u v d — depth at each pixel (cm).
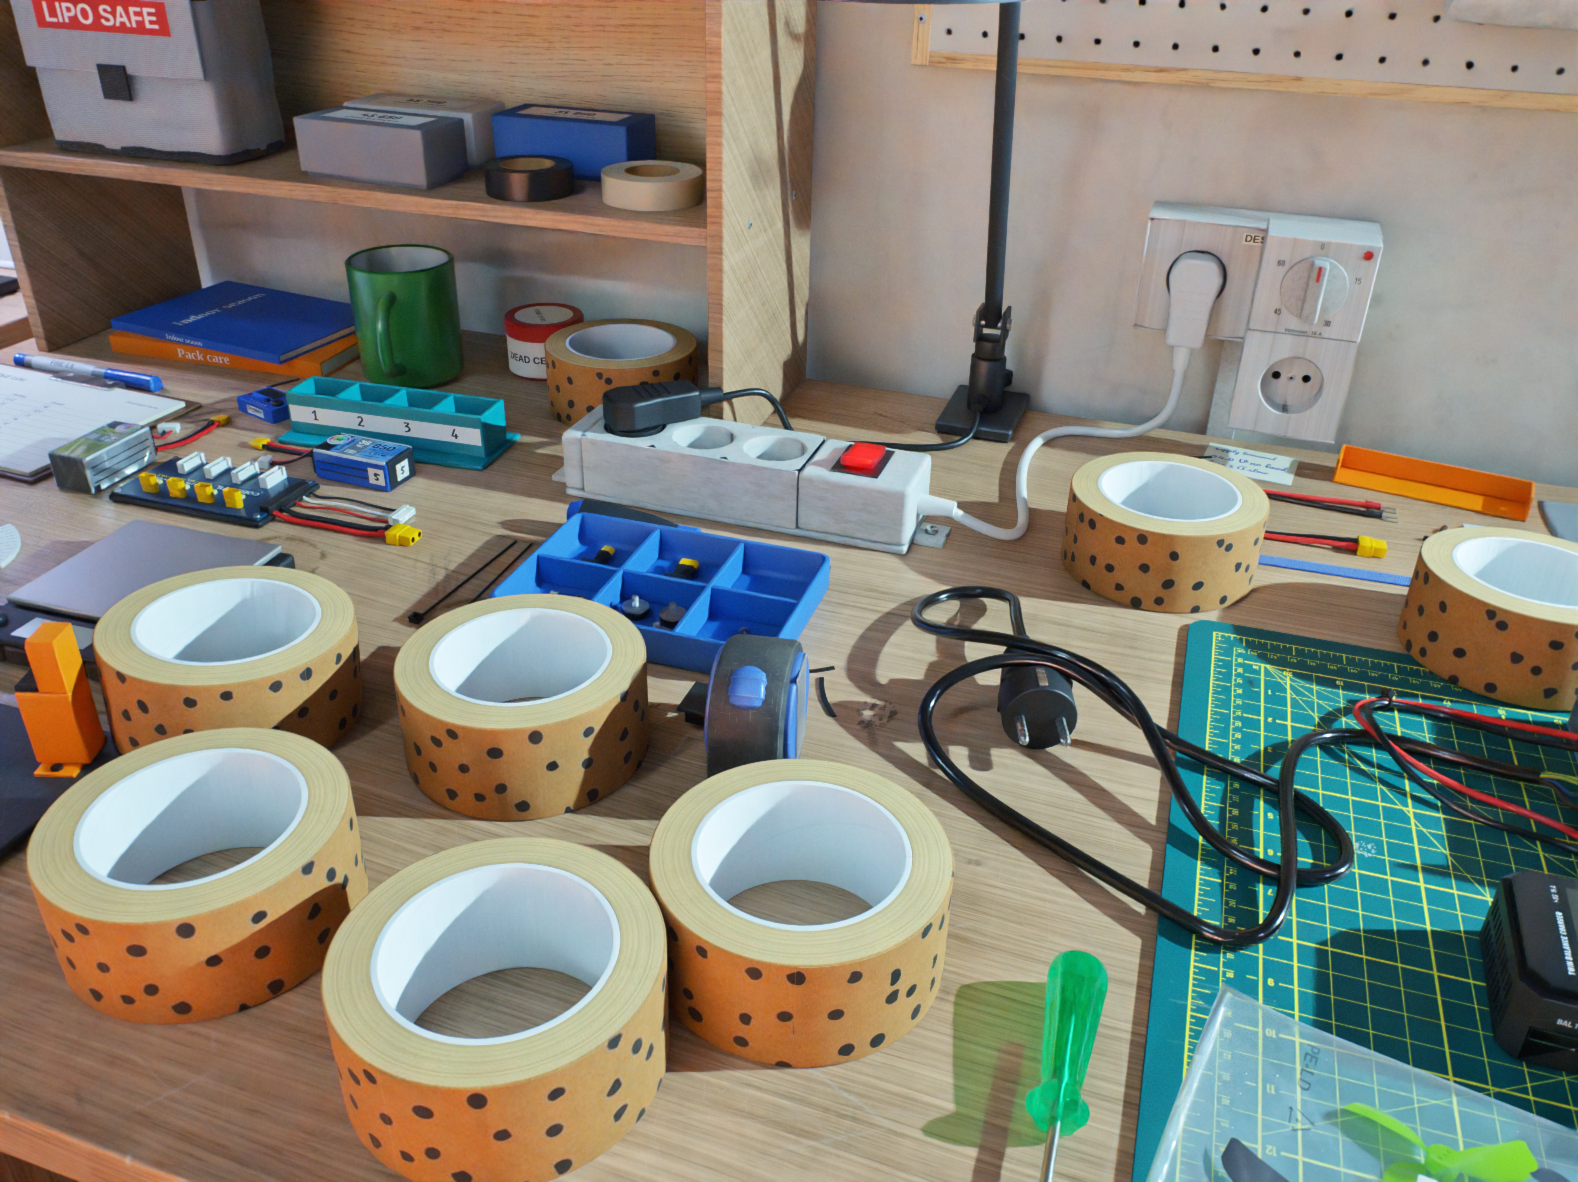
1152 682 66.2
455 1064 38.6
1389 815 57.0
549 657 62.6
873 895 51.4
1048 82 89.0
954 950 49.8
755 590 72.9
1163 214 86.8
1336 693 65.2
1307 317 80.2
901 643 69.0
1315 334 82.2
